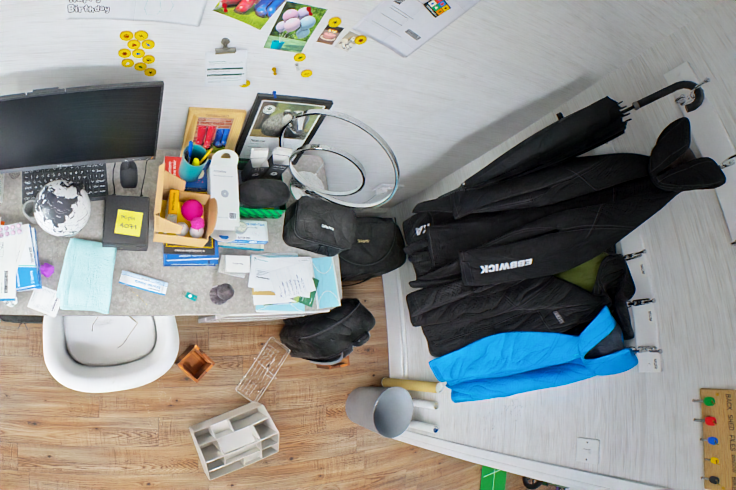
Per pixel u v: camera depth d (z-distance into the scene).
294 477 1.714
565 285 0.718
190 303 1.186
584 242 0.630
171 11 0.731
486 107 0.903
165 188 1.084
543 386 0.798
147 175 1.288
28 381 1.840
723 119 0.283
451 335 1.164
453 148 1.193
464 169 1.323
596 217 0.578
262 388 1.771
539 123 0.887
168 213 1.047
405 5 0.619
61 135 0.970
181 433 1.782
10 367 1.855
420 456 1.710
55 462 1.742
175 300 1.189
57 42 0.827
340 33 0.745
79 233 1.239
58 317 1.400
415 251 1.298
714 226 0.326
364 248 1.677
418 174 1.455
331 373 1.846
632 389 0.514
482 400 1.156
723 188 0.298
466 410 1.239
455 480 1.654
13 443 1.761
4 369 1.852
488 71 0.746
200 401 1.820
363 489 1.680
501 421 1.028
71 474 1.727
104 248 1.194
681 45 0.340
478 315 1.005
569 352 0.704
